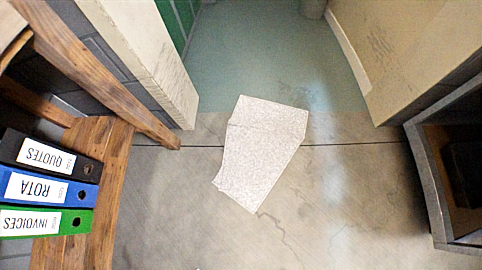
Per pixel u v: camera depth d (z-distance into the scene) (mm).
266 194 688
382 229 576
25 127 404
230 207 676
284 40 1129
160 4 693
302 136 777
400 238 545
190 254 593
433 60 417
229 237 621
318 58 1035
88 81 300
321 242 587
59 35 209
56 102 539
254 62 1037
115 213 420
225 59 1064
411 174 665
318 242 588
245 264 570
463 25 283
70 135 546
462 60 311
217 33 1208
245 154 772
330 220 623
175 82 625
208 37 1191
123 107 414
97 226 394
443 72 384
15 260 282
